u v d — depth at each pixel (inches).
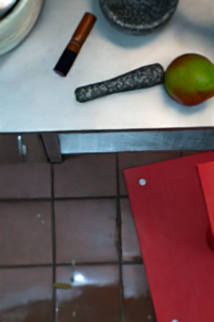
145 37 65.36
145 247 94.06
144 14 64.24
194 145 88.32
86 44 65.13
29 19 60.82
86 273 94.00
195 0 65.89
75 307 93.47
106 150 87.94
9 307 93.22
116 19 61.21
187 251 94.16
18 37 61.81
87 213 94.90
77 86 64.67
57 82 64.66
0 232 94.32
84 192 95.21
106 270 94.12
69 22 65.31
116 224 94.85
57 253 94.21
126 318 93.55
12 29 58.99
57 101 64.46
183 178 95.23
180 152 96.23
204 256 94.15
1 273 93.68
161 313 93.16
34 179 95.22
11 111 64.24
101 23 65.39
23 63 64.76
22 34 62.04
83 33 64.08
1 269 93.74
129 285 94.03
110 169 95.63
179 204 94.83
